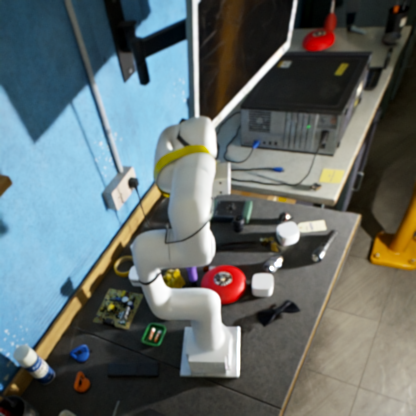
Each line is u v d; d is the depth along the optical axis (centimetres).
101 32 106.6
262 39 97.5
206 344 103.5
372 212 230.2
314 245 127.4
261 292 119.1
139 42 91.6
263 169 149.5
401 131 260.5
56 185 110.5
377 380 178.4
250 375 108.7
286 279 122.9
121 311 130.8
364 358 185.2
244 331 116.5
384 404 172.3
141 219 152.2
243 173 150.9
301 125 140.5
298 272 123.3
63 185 112.9
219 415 104.7
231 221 140.1
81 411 114.8
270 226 136.1
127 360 120.5
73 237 124.3
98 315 132.2
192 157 71.8
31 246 109.8
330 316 200.8
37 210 107.4
